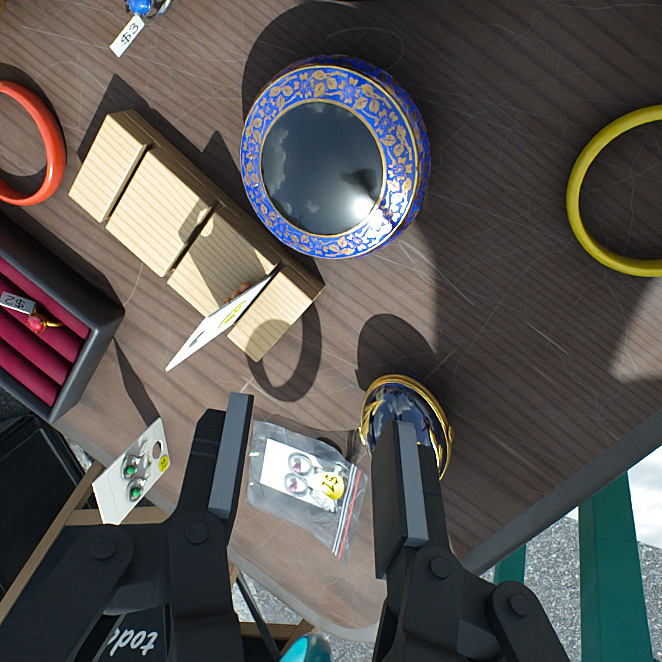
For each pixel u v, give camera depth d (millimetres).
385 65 292
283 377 394
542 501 368
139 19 301
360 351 366
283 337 381
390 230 292
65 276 405
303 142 277
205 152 344
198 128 339
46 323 403
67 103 360
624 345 311
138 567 127
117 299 413
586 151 267
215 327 321
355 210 285
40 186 394
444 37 278
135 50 332
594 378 324
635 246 289
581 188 286
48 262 405
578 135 277
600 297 305
